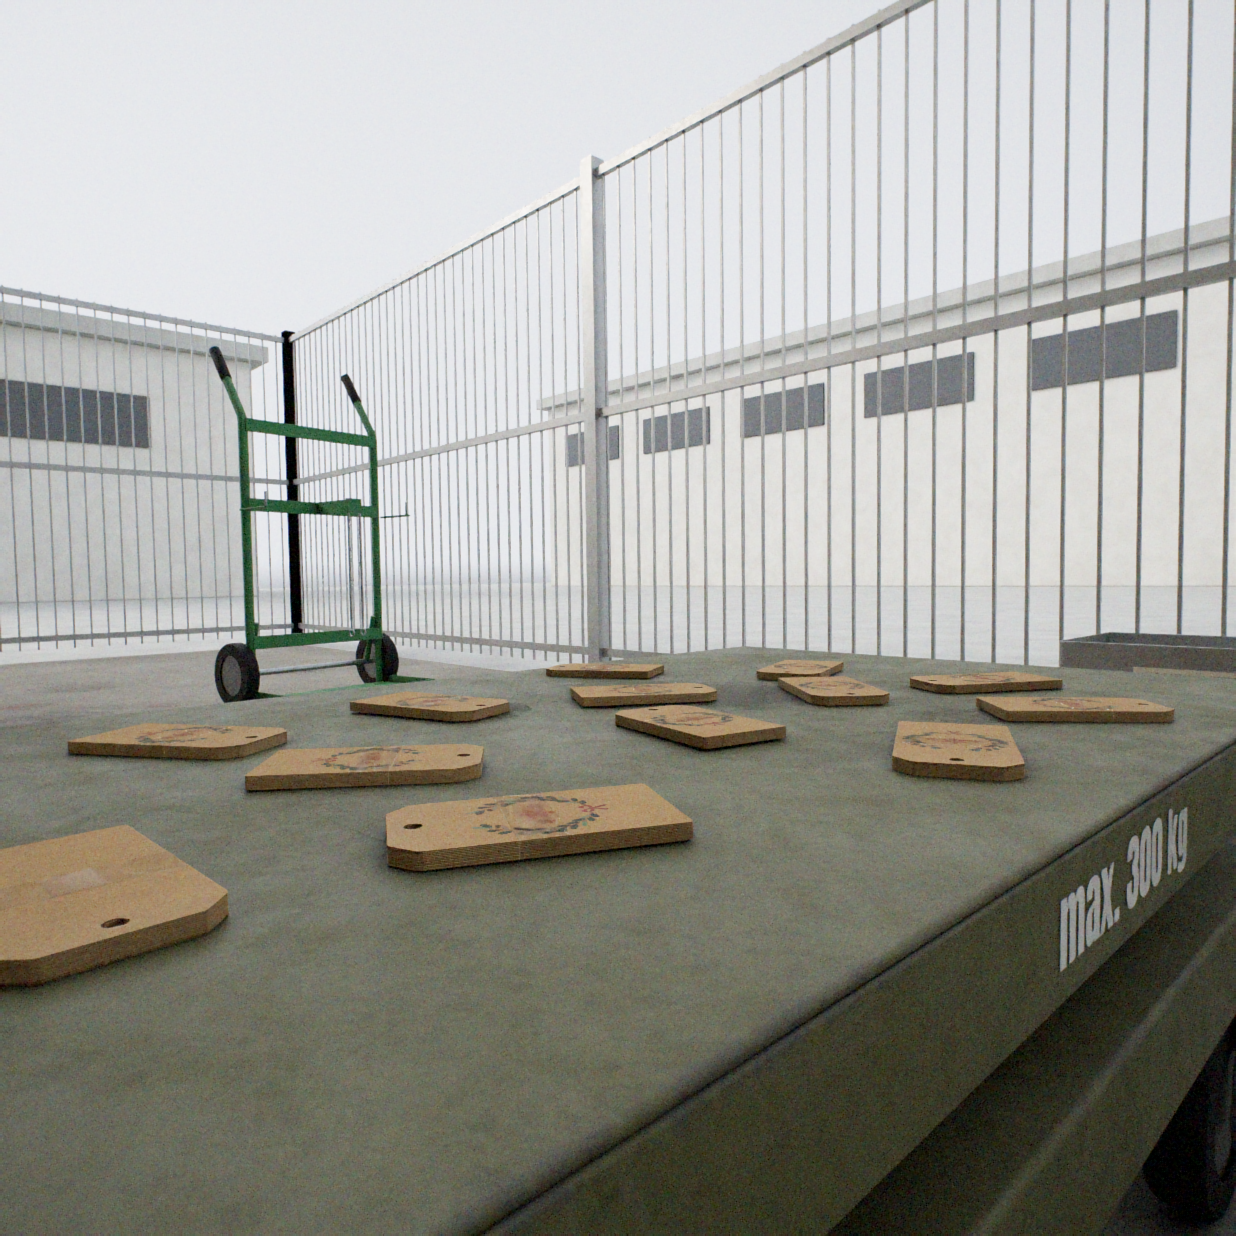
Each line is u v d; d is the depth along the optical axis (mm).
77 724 482
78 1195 112
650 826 250
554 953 181
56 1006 162
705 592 2635
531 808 272
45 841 245
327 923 199
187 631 4581
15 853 235
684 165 2624
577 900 211
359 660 2908
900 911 201
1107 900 276
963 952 203
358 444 2826
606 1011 157
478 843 237
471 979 170
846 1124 169
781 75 2336
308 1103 131
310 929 195
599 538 2969
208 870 236
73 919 189
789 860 238
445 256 3630
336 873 232
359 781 328
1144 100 1710
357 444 2822
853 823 272
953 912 201
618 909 205
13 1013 159
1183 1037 369
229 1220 107
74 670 3705
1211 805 372
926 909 202
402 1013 157
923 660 760
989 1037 215
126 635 4380
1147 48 1702
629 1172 126
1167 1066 352
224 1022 155
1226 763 390
